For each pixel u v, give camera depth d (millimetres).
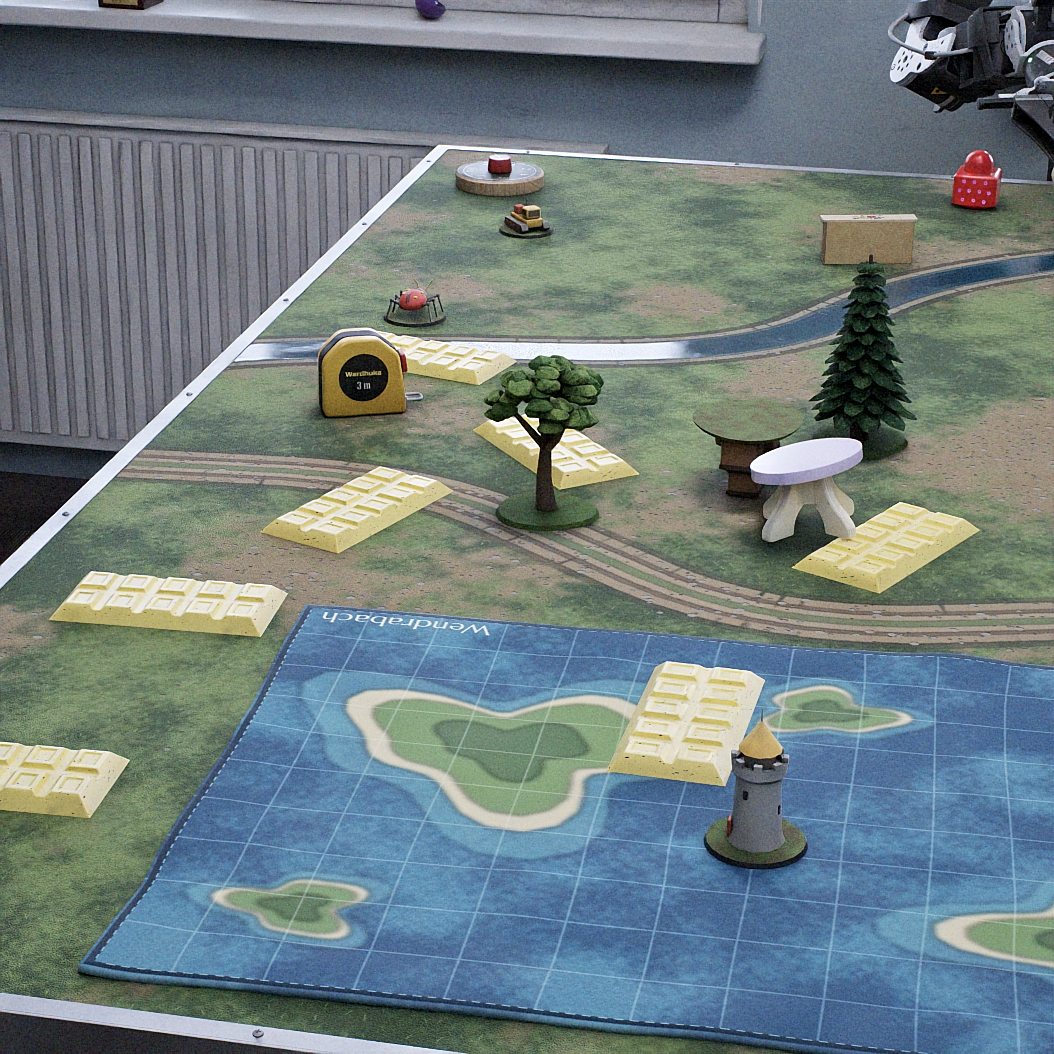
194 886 1360
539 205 2706
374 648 1648
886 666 1626
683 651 1644
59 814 1440
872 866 1390
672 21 3676
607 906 1347
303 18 3671
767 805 1388
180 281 3893
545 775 1485
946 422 2074
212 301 3888
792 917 1339
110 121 3808
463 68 3715
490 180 2740
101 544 1815
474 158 2897
